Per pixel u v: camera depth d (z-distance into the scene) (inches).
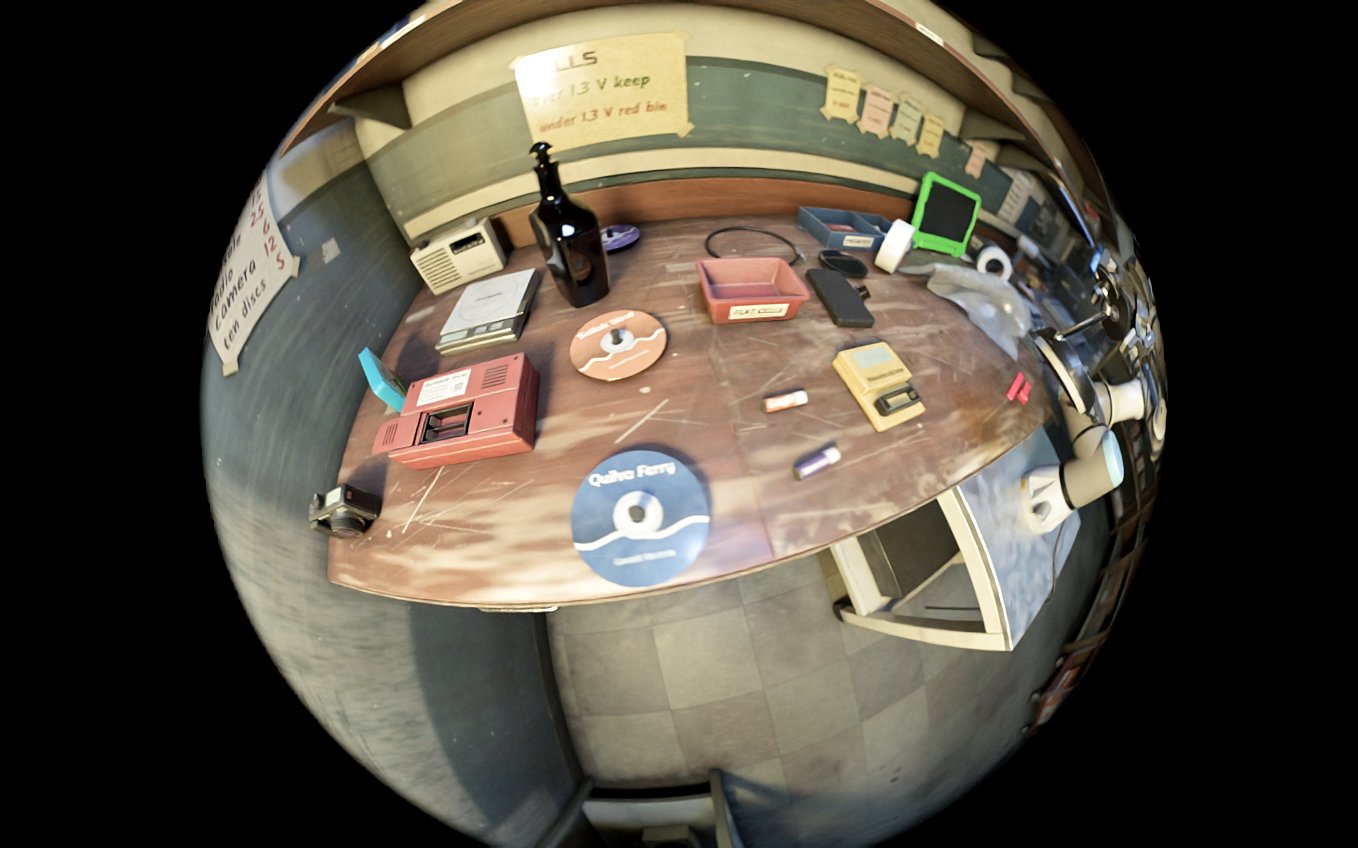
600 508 8.84
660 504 8.91
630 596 7.82
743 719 22.22
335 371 10.00
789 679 24.80
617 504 8.91
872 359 11.52
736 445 10.55
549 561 8.31
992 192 18.41
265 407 4.33
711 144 17.11
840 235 18.13
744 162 18.05
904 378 11.07
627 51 9.64
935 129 13.55
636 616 29.90
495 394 9.83
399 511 8.80
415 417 9.33
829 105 13.87
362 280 11.82
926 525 22.94
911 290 16.71
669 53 10.21
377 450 8.45
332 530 6.15
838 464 10.01
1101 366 27.31
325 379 9.14
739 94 13.54
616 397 11.81
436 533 8.50
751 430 10.88
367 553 7.51
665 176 18.99
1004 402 11.35
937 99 10.37
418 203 14.06
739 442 10.64
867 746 16.69
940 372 12.48
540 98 11.24
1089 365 14.34
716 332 13.81
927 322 14.77
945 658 21.91
